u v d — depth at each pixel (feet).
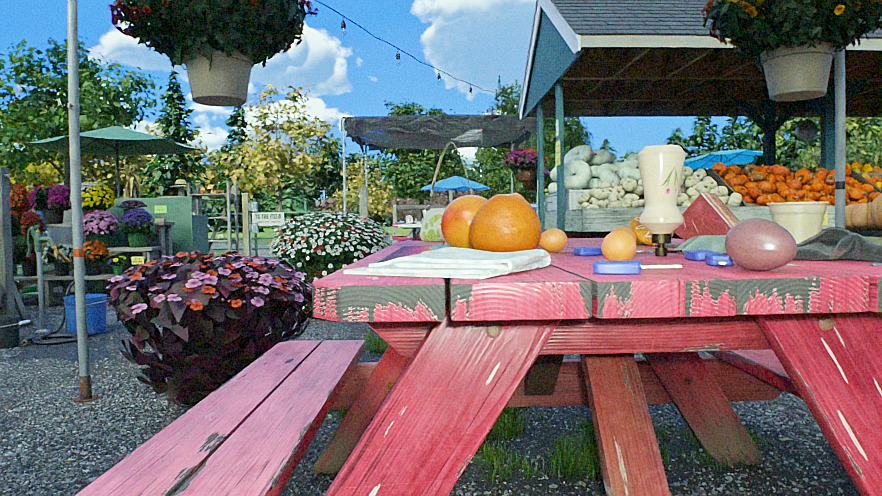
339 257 15.557
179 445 3.540
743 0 8.200
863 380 2.662
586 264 2.709
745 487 5.585
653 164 3.092
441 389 2.671
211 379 7.849
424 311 1.975
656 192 3.115
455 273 2.122
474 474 6.074
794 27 7.944
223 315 7.654
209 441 3.609
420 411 2.676
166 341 7.752
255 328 8.408
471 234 3.014
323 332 14.230
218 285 7.692
